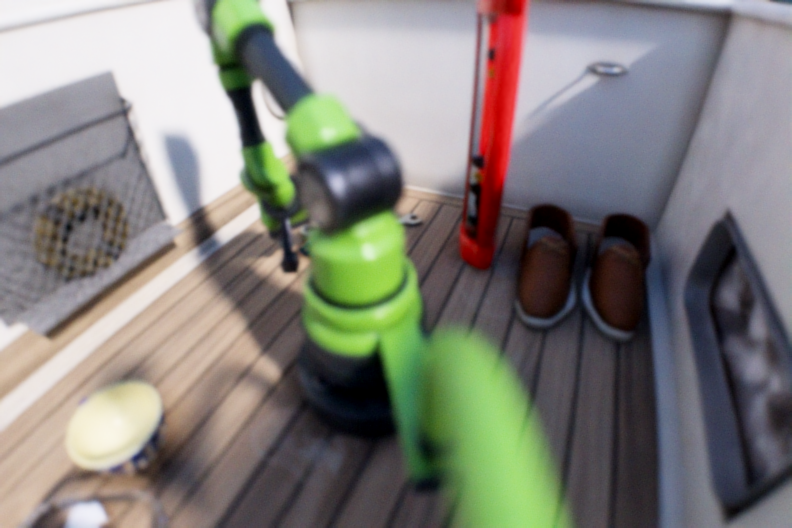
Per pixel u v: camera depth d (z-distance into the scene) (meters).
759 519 0.245
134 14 0.523
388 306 0.373
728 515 0.291
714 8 0.502
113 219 0.540
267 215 0.574
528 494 0.094
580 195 0.785
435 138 0.857
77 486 0.391
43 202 0.459
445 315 0.596
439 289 0.644
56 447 0.429
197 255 0.760
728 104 0.488
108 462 0.355
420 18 0.725
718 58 0.547
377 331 0.383
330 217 0.318
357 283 0.355
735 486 0.306
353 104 0.897
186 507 0.380
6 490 0.380
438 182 0.917
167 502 0.383
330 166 0.299
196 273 0.706
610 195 0.756
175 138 0.650
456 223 0.805
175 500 0.385
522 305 0.573
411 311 0.401
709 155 0.533
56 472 0.403
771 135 0.360
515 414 0.115
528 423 0.446
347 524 0.367
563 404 0.463
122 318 0.623
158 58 0.580
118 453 0.416
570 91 0.684
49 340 0.516
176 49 0.605
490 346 0.543
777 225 0.325
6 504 0.367
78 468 0.408
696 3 0.509
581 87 0.672
